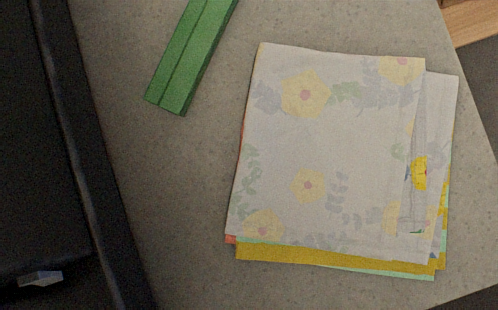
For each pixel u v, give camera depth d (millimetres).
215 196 489
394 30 507
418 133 486
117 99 497
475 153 496
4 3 400
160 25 505
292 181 478
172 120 495
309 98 484
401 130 485
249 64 502
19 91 386
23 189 355
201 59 489
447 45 506
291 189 477
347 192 478
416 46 506
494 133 1362
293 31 506
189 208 487
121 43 502
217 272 482
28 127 384
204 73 500
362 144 483
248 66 502
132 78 499
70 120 434
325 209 476
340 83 483
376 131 484
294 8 508
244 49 503
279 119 482
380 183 479
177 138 494
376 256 474
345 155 481
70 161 425
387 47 505
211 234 485
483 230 489
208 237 485
